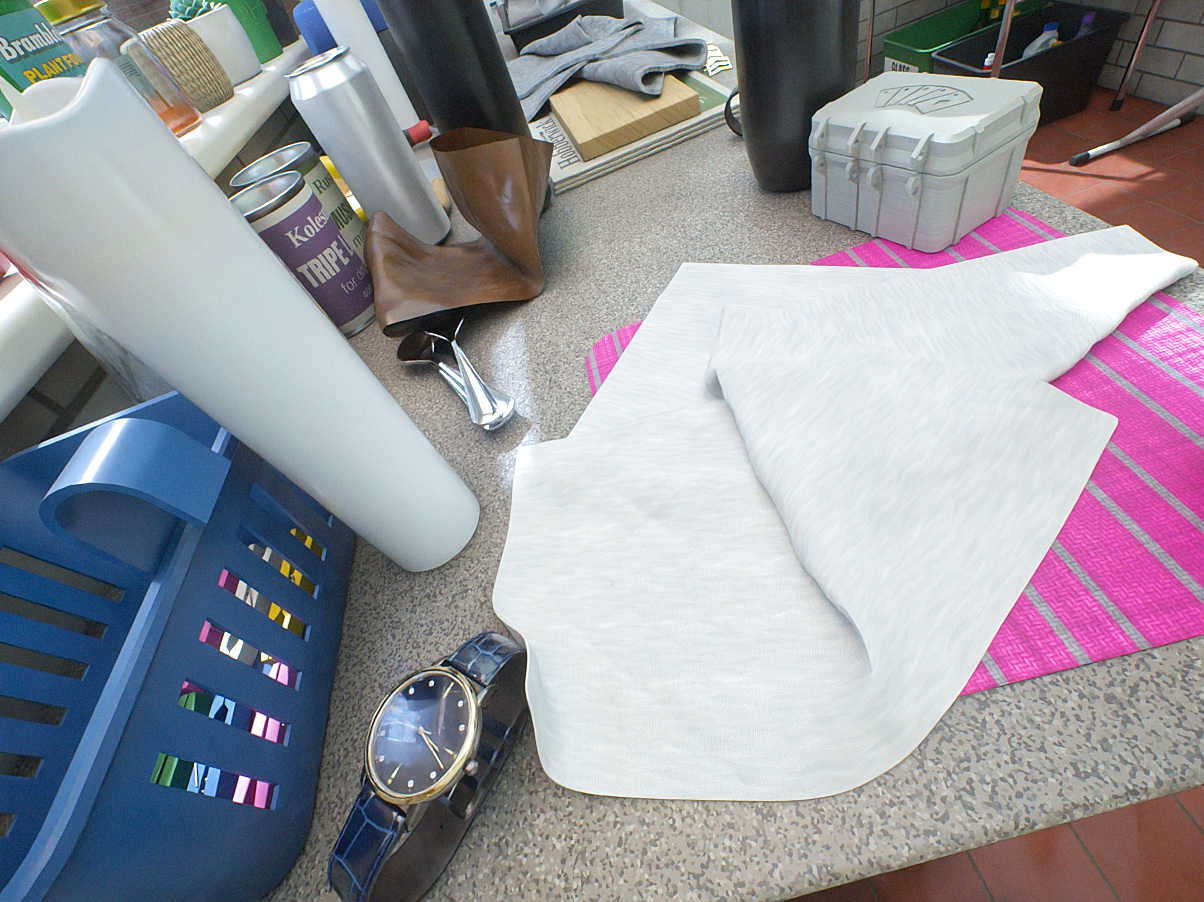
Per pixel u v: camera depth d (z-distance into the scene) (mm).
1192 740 144
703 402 273
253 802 200
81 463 135
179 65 521
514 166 352
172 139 142
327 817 197
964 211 281
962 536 193
